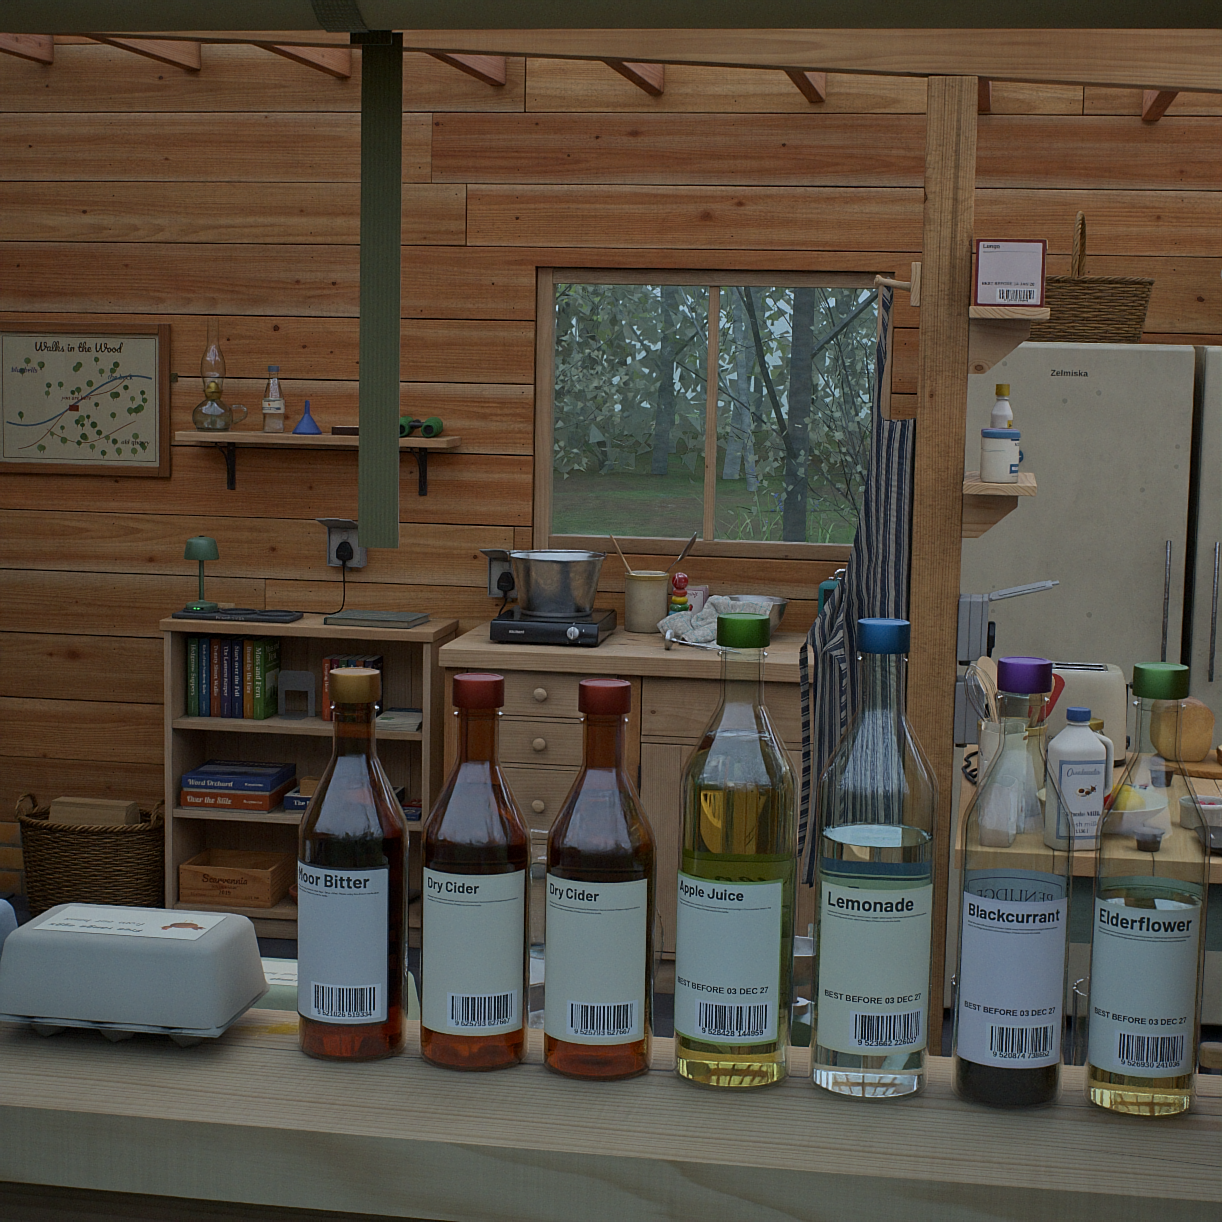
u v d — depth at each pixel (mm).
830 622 4275
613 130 6303
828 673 4288
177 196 6536
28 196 6612
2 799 6843
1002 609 5625
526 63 6323
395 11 1252
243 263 6526
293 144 6460
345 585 6582
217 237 6529
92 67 6535
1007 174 6136
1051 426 5554
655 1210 1283
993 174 6142
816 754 4306
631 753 5907
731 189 6267
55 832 6503
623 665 5853
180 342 6584
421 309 6451
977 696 4212
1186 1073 1355
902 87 6157
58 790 6809
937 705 4233
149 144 6532
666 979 5992
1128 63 4053
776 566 6365
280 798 6503
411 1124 1327
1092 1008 1369
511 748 5960
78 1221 1381
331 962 1426
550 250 6369
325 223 6471
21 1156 1346
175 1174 1330
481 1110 1353
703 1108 1364
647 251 6323
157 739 6736
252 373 6558
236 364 6563
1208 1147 1311
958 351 4152
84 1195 1379
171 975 1431
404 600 6558
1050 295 5655
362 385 1377
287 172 6472
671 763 5892
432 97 6377
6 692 6800
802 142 6219
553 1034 1416
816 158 6218
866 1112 1362
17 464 6685
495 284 6407
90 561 6708
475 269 6411
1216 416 5485
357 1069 1423
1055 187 6119
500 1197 1298
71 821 6592
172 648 6397
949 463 4178
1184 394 5492
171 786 6434
